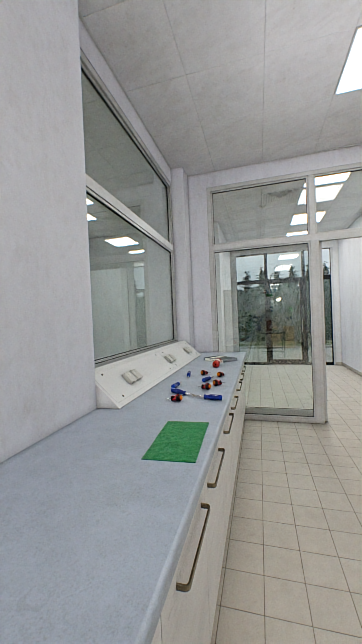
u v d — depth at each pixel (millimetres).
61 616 428
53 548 561
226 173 3570
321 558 1505
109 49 1931
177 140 2952
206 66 2095
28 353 1056
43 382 1124
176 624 640
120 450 979
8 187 996
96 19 1734
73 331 1317
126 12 1702
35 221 1113
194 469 835
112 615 427
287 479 2246
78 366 1344
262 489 2131
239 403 2656
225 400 1519
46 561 530
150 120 2640
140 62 2039
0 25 985
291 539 1642
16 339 1006
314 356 3358
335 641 1118
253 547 1597
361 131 2930
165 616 574
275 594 1320
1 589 477
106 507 680
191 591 774
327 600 1281
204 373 2206
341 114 2662
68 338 1281
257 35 1877
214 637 1152
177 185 3489
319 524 1750
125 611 432
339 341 7058
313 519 1795
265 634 1154
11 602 453
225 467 1542
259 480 2250
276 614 1231
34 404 1075
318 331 3339
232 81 2239
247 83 2264
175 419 1262
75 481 798
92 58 1849
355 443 2812
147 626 413
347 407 3890
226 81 2236
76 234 1366
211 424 1184
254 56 2030
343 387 4940
